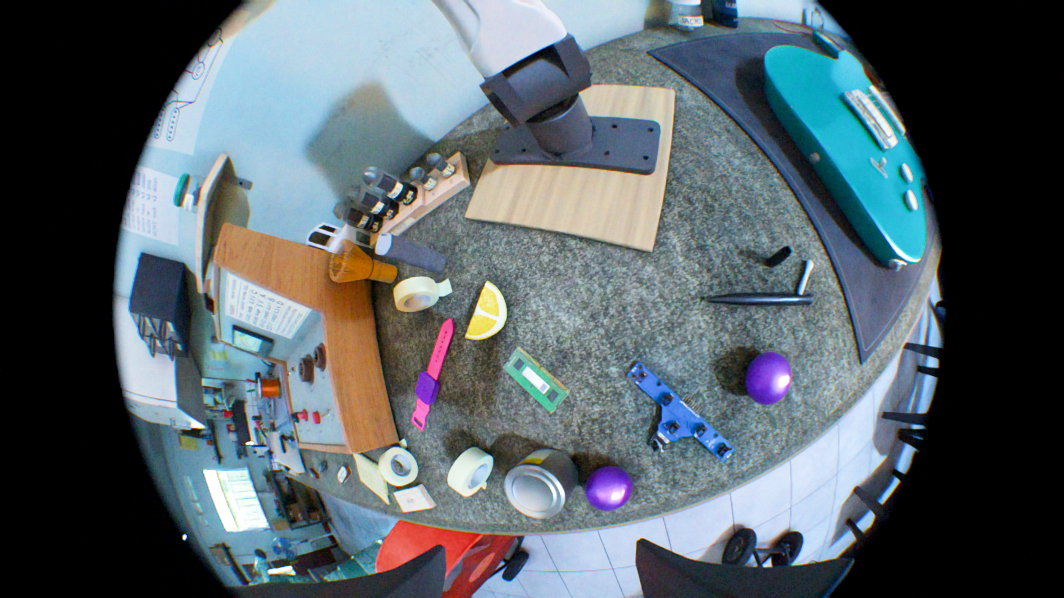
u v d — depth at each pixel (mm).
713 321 189
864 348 95
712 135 197
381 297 386
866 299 98
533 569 946
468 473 218
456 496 279
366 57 191
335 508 2009
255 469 1696
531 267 272
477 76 296
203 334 407
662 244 217
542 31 98
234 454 1476
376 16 137
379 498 355
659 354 208
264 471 1825
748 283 177
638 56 242
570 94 158
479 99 339
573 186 253
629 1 184
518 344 268
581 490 217
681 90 214
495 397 272
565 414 237
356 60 187
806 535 326
